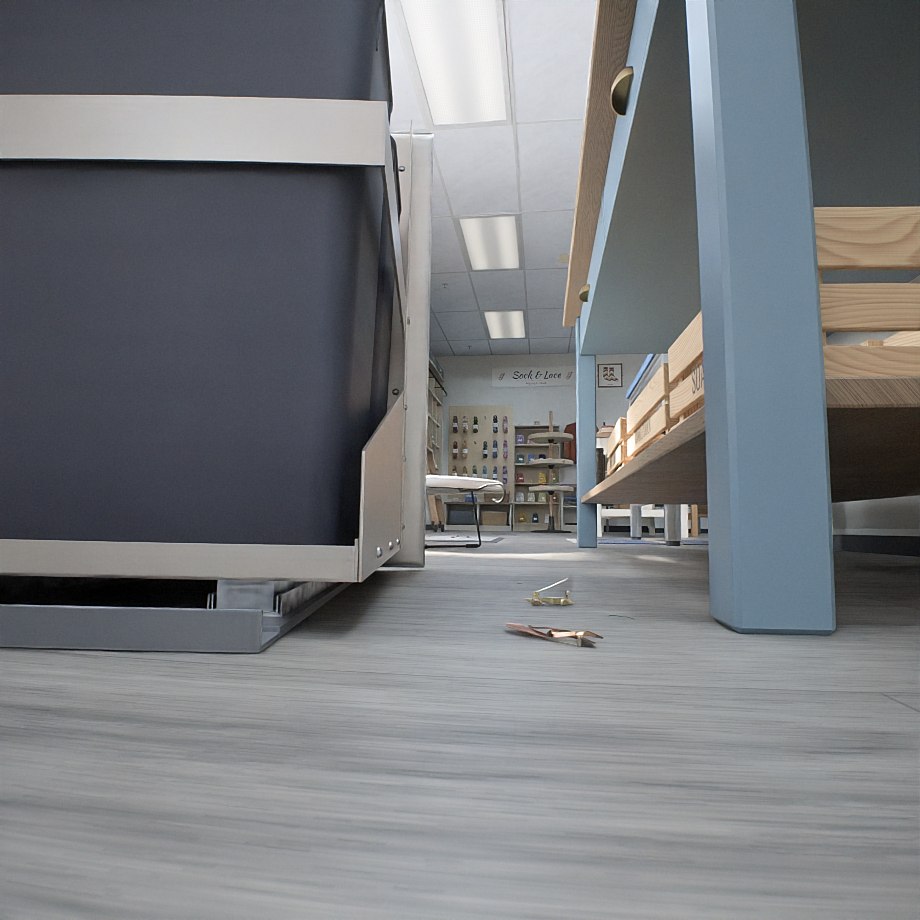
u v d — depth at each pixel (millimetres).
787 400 369
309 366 427
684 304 1494
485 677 252
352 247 448
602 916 95
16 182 428
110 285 425
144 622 287
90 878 102
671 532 2168
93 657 271
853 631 369
